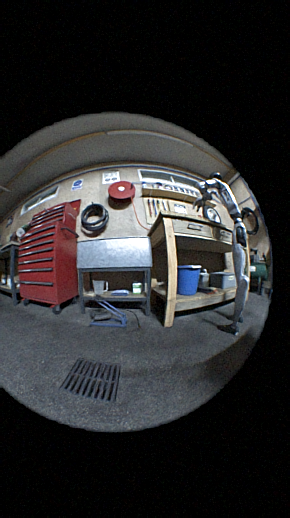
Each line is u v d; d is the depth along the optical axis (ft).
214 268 3.479
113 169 4.062
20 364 0.626
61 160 3.164
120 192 3.486
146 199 3.862
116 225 4.161
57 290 2.804
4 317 1.751
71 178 4.467
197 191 3.352
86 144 2.310
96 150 2.940
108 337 1.899
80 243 3.036
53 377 0.688
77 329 2.162
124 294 3.203
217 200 3.063
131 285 4.145
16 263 5.257
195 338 1.320
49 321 2.353
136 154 3.249
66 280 3.347
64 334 1.872
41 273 2.830
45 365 0.863
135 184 3.942
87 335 1.945
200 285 2.753
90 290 4.060
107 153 3.274
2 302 2.797
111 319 2.654
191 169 3.056
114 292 3.320
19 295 4.503
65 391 0.510
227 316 1.389
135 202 3.997
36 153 1.605
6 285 3.479
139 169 3.827
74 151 2.696
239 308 0.786
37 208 4.882
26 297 3.017
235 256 0.965
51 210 3.214
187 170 3.260
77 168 4.330
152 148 2.461
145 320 2.579
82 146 2.418
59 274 2.950
